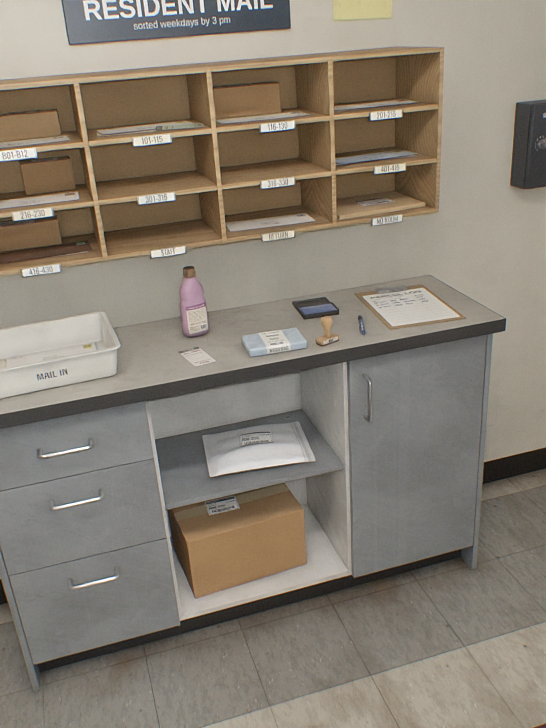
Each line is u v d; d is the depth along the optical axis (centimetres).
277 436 225.7
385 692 204.3
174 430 238.8
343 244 231.9
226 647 223.0
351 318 213.4
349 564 232.0
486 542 258.9
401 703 200.7
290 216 208.5
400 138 218.7
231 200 214.6
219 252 220.8
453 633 222.1
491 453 286.3
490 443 284.0
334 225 199.2
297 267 230.3
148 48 192.8
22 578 196.1
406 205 207.0
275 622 231.0
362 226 231.4
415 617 229.0
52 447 183.5
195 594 225.2
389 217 202.8
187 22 192.0
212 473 214.4
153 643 226.4
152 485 196.6
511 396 277.7
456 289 251.2
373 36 208.9
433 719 195.5
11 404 177.2
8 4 179.6
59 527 193.2
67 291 211.9
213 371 186.7
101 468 190.0
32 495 187.2
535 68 227.5
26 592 198.2
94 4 184.0
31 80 170.9
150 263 215.8
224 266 223.0
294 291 233.3
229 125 182.4
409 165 198.8
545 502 277.5
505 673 207.4
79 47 187.9
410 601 235.3
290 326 210.9
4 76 185.5
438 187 203.9
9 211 173.6
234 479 213.6
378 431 211.9
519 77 227.1
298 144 213.9
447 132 227.3
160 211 209.8
